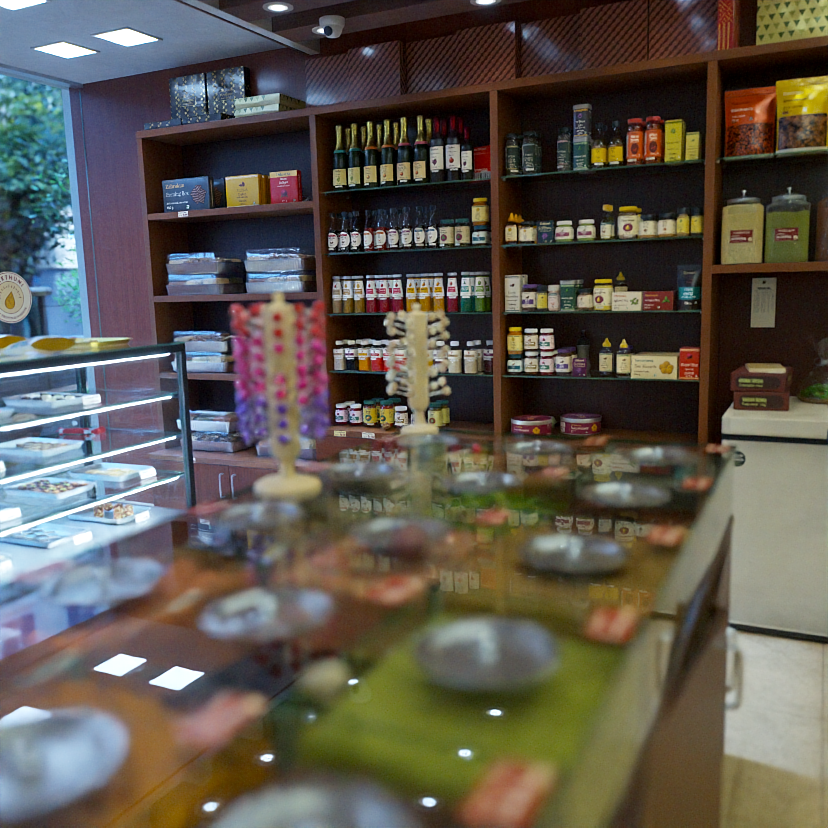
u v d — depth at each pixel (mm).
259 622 1174
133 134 4969
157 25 3996
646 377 3574
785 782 2250
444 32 4032
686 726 1433
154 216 4576
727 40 3236
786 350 3570
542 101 3864
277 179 4231
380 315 4410
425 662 1018
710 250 3346
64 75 4869
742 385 3219
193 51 4452
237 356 1852
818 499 2991
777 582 3097
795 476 3014
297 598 1255
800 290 3511
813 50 3124
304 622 1173
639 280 3795
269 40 4292
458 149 3806
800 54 3176
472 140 4041
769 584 3111
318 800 757
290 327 1845
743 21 3461
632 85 3614
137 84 4898
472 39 3850
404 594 1242
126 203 5074
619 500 1759
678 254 3704
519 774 783
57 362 2884
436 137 3838
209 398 5007
